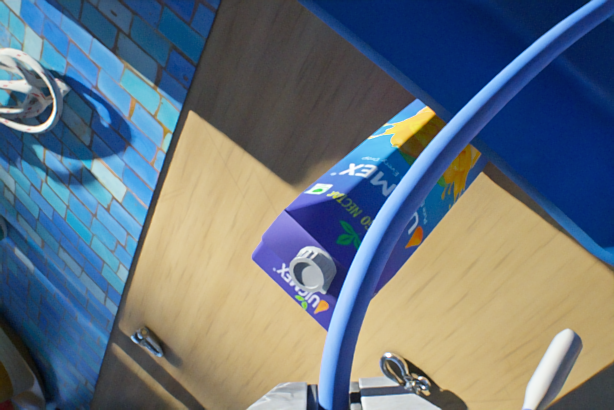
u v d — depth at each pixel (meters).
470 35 0.325
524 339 0.443
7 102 0.685
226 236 0.574
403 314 0.498
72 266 0.773
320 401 0.124
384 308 0.506
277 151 0.491
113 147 0.605
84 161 0.646
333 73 0.429
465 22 0.330
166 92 0.527
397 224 0.127
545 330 0.429
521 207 0.397
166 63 0.511
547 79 0.328
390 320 0.509
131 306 0.736
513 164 0.284
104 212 0.669
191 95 0.514
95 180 0.650
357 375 0.564
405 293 0.486
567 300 0.408
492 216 0.412
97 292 0.766
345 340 0.122
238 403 0.704
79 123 0.620
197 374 0.724
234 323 0.631
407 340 0.509
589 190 0.292
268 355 0.625
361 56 0.411
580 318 0.409
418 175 0.130
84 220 0.702
